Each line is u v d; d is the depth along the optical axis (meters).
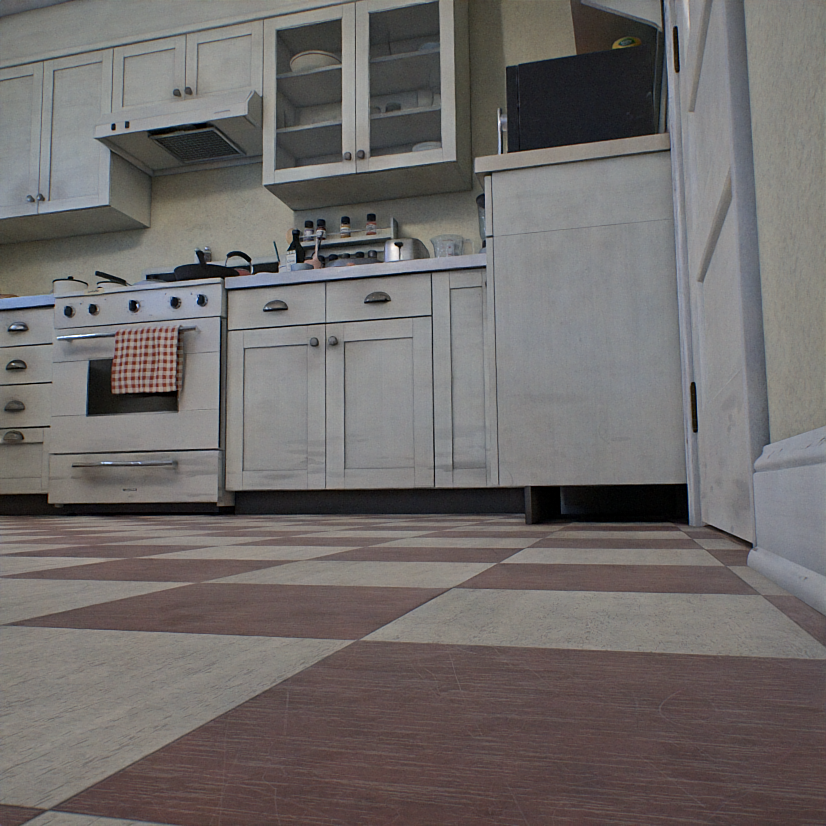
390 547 1.117
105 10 3.730
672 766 0.220
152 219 3.918
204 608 0.538
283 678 0.331
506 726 0.260
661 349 1.814
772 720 0.263
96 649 0.398
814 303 0.592
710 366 1.488
